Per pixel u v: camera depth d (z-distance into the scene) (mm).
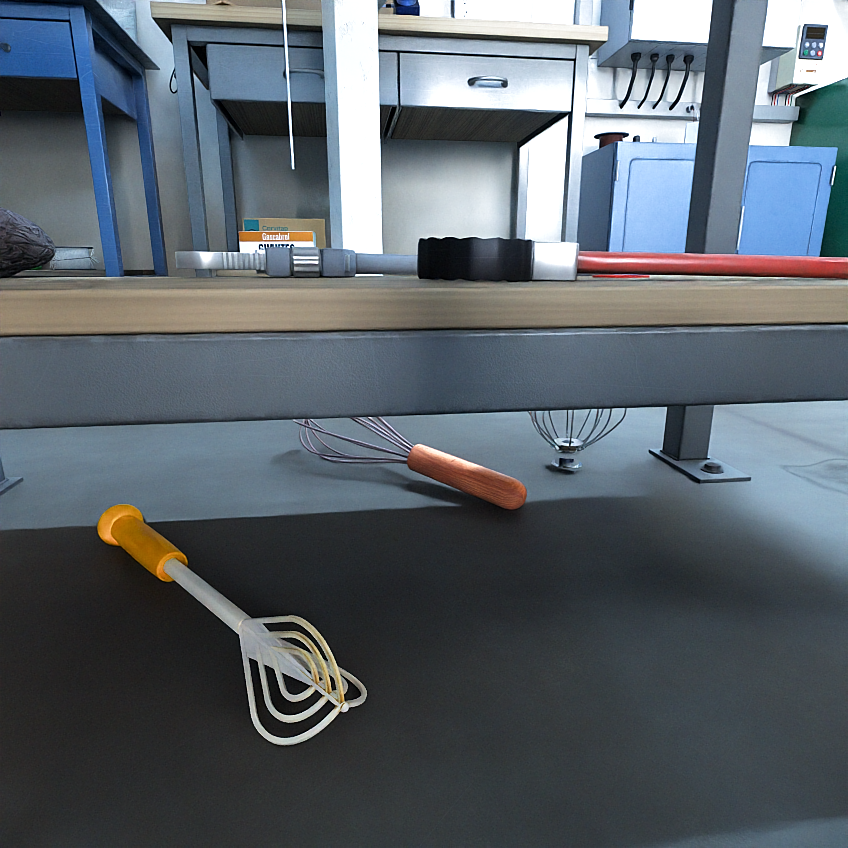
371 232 1405
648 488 611
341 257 458
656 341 265
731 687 322
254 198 2155
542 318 256
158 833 239
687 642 360
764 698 314
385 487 614
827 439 783
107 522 469
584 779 264
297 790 259
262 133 1974
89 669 337
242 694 317
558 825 242
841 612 391
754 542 491
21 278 449
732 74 577
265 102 1603
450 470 580
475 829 241
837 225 2151
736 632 370
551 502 575
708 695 316
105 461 697
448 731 292
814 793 257
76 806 251
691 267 351
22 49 1500
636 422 869
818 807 250
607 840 236
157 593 415
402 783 262
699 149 620
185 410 244
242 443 768
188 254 442
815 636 366
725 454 721
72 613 391
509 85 1630
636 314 261
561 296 254
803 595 412
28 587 423
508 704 309
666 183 1946
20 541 494
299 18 1493
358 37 1289
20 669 337
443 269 326
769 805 251
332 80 1320
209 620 383
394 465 682
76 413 239
